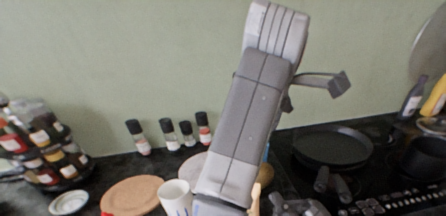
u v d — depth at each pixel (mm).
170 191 548
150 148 767
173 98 708
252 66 212
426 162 613
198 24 590
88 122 694
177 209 508
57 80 598
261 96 211
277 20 211
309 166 686
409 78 887
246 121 208
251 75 211
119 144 771
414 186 630
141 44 589
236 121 208
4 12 488
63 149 621
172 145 751
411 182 642
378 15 689
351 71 800
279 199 301
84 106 659
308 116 892
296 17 212
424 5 703
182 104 729
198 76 681
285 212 299
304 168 703
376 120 934
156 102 704
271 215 564
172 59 632
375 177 663
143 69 631
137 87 660
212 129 823
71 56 570
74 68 589
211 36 617
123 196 614
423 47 806
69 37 543
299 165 716
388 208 571
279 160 739
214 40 625
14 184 680
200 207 222
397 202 586
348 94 867
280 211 302
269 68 213
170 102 715
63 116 664
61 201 600
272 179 668
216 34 616
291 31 212
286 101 384
